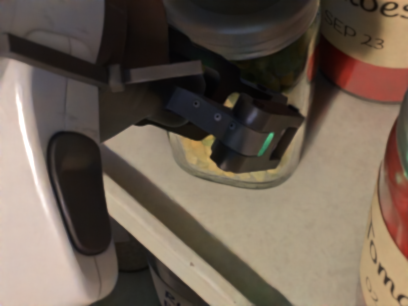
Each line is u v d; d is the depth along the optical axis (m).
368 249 0.349
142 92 0.268
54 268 0.200
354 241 0.437
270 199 0.454
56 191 0.198
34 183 0.195
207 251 0.439
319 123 0.479
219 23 0.352
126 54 0.249
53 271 0.200
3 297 0.206
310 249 0.436
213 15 0.354
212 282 0.416
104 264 0.212
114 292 0.786
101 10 0.221
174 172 0.466
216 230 0.445
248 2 0.361
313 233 0.441
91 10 0.216
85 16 0.213
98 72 0.213
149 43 0.261
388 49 0.435
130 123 0.277
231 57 0.362
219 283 0.416
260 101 0.289
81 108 0.212
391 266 0.321
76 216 0.203
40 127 0.195
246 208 0.452
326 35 0.458
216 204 0.454
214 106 0.288
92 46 0.219
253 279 0.429
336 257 0.433
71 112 0.208
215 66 0.320
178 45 0.307
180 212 0.452
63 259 0.199
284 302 0.421
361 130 0.475
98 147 0.217
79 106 0.211
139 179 0.465
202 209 0.453
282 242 0.439
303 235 0.441
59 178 0.199
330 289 0.424
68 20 0.207
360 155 0.466
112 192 0.448
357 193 0.453
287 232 0.442
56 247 0.198
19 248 0.201
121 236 0.719
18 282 0.204
